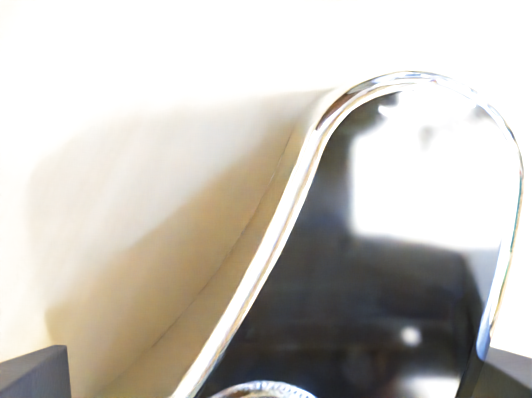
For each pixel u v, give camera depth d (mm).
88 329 173
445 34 164
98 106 168
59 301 173
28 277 172
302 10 165
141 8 166
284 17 165
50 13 167
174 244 171
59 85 168
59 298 173
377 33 165
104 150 169
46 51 167
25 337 174
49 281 172
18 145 170
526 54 164
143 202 170
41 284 172
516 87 165
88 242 171
